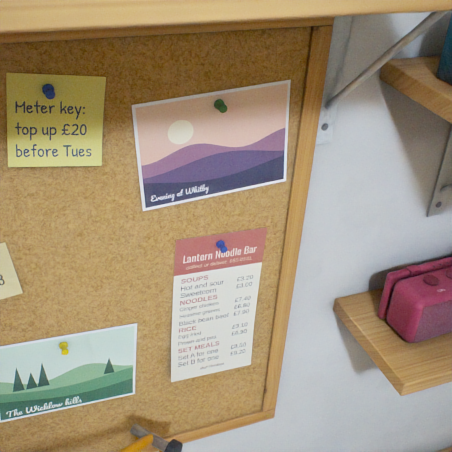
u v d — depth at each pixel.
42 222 0.548
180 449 0.631
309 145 0.605
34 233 0.551
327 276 0.743
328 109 0.603
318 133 0.617
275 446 0.901
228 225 0.628
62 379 0.657
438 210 0.746
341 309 0.756
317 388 0.861
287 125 0.587
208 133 0.560
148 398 0.725
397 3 0.261
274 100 0.567
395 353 0.692
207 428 0.790
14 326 0.598
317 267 0.728
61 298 0.601
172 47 0.505
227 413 0.795
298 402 0.862
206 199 0.600
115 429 0.733
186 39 0.506
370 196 0.697
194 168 0.574
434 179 0.720
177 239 0.613
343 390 0.887
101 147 0.525
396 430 1.004
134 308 0.642
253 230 0.642
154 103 0.525
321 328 0.792
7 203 0.526
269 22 0.520
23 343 0.613
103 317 0.633
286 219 0.651
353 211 0.700
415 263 0.791
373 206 0.707
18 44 0.460
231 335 0.711
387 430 0.994
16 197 0.526
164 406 0.743
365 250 0.743
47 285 0.587
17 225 0.541
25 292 0.582
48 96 0.476
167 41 0.501
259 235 0.649
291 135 0.596
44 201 0.538
